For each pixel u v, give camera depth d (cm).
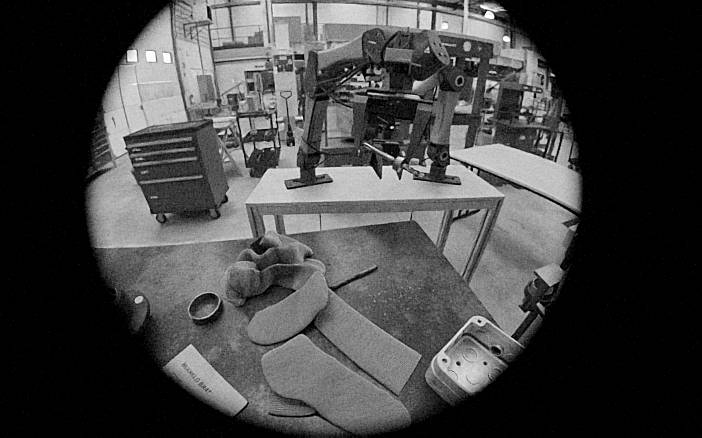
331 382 27.1
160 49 626.4
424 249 53.7
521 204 237.3
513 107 273.0
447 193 77.0
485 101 249.3
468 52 219.4
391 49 32.2
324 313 38.4
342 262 50.7
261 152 364.8
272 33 478.5
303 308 37.9
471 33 1720.8
